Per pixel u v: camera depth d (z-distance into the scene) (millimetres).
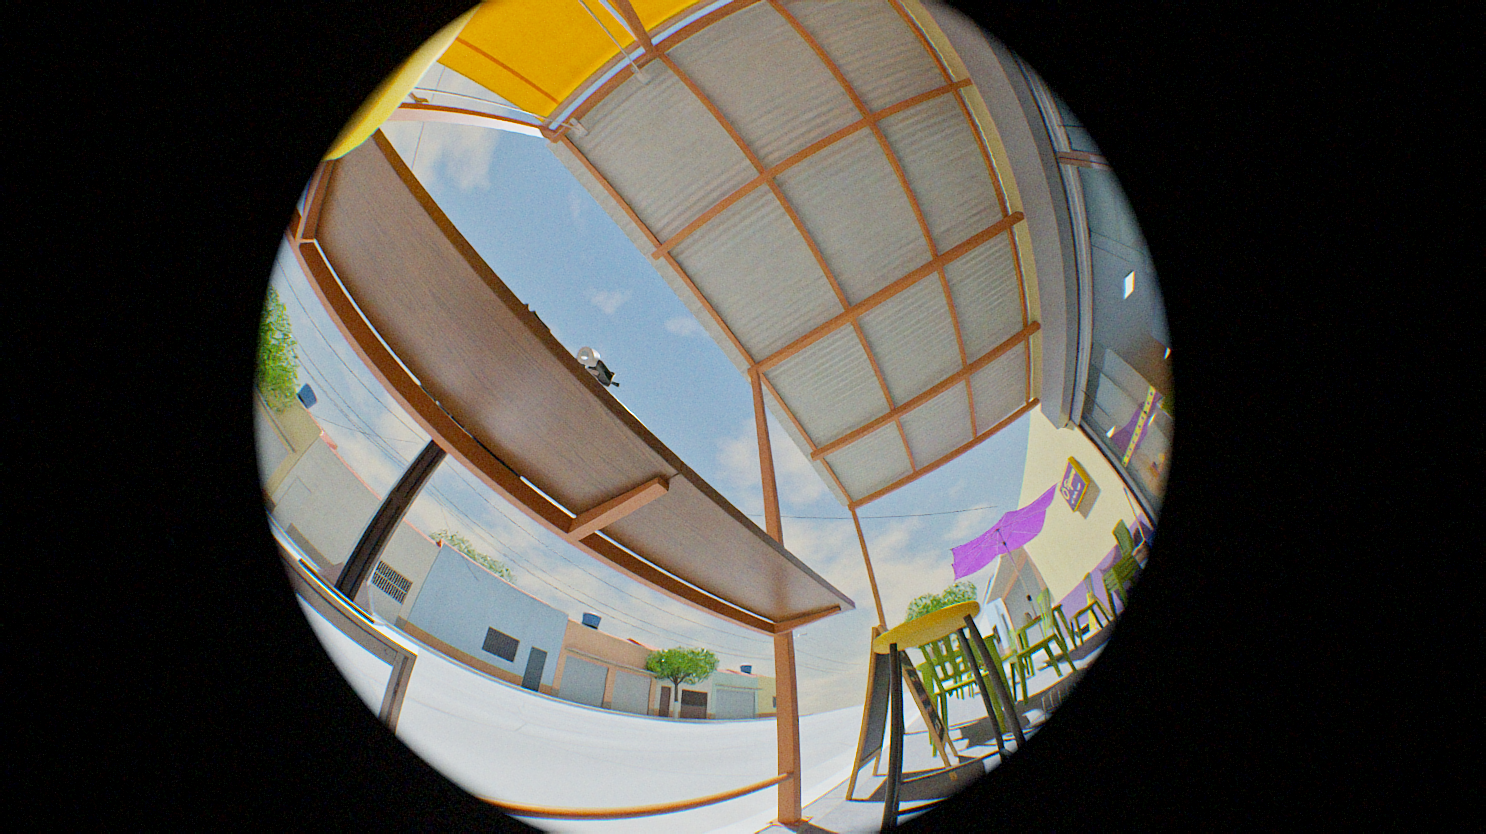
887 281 2599
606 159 2061
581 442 537
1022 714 671
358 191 240
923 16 928
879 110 1714
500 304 389
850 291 2686
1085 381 1869
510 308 395
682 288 2729
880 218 2275
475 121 973
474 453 538
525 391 477
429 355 437
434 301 379
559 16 880
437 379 468
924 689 1055
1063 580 2977
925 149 1837
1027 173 1260
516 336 419
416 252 328
